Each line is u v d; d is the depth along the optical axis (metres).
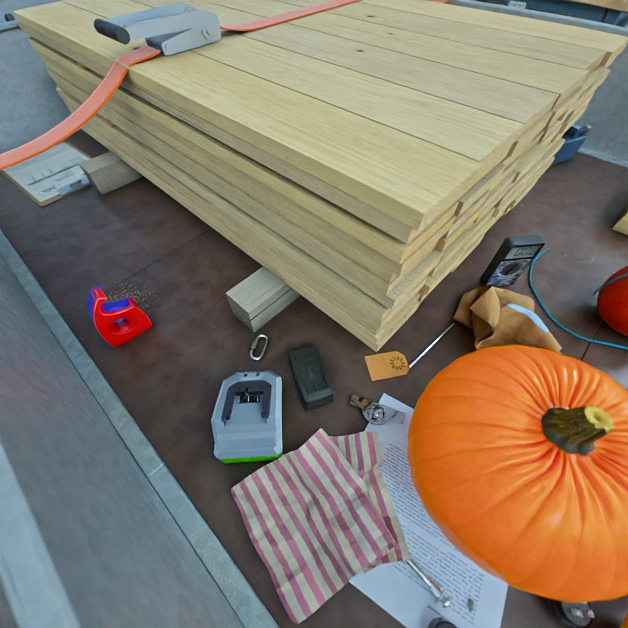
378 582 0.419
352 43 0.612
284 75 0.517
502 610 0.403
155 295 0.708
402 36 0.635
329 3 0.789
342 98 0.462
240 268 0.753
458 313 0.643
